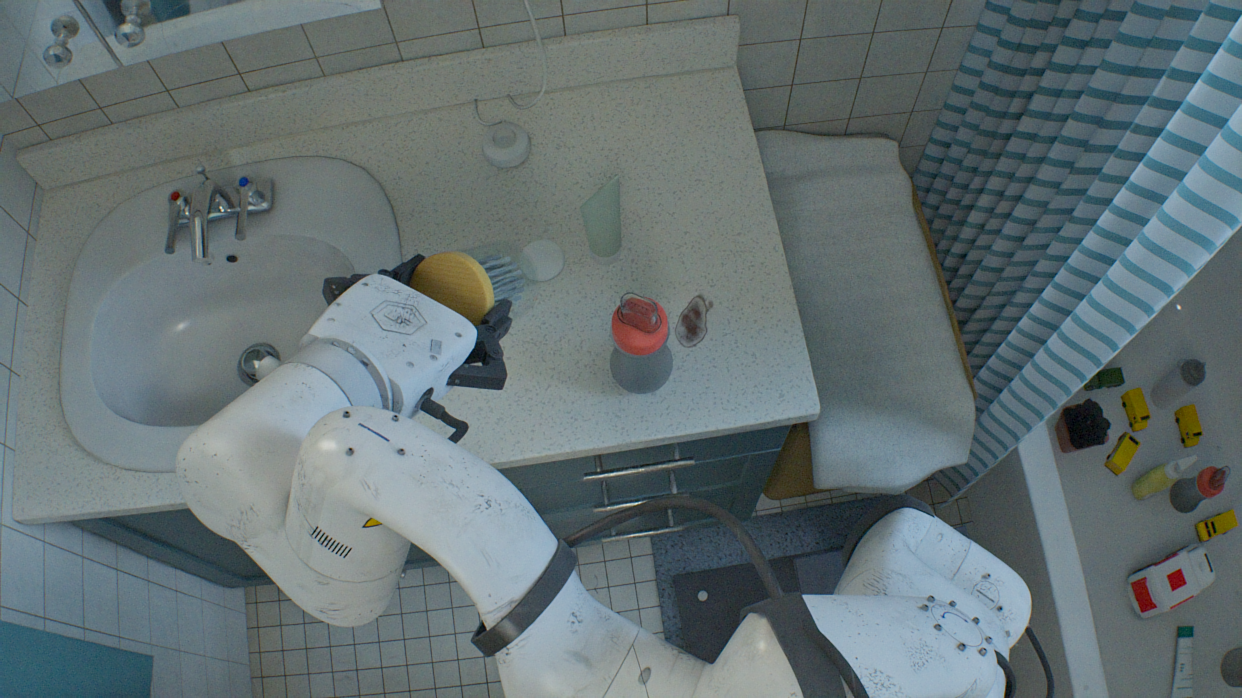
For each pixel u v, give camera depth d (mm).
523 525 504
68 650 1042
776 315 1175
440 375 670
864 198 1482
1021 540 1597
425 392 676
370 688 1796
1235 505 1755
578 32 1236
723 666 490
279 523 533
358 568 513
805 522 1906
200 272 1275
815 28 1294
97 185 1282
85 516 1107
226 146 1291
